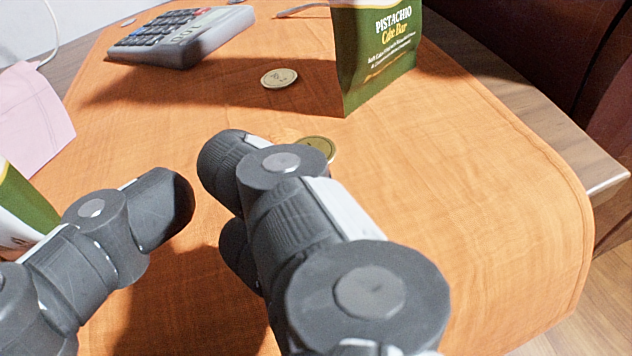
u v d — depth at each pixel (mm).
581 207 141
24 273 66
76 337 78
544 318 156
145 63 290
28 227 115
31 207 115
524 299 141
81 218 89
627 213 487
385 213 151
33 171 208
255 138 96
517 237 136
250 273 100
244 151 87
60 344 70
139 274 100
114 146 211
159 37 288
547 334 690
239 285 134
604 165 155
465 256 134
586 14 181
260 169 78
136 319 127
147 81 270
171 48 264
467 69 230
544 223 138
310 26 298
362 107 208
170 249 153
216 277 138
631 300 704
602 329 670
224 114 219
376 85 209
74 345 75
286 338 78
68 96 287
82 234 83
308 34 286
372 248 53
